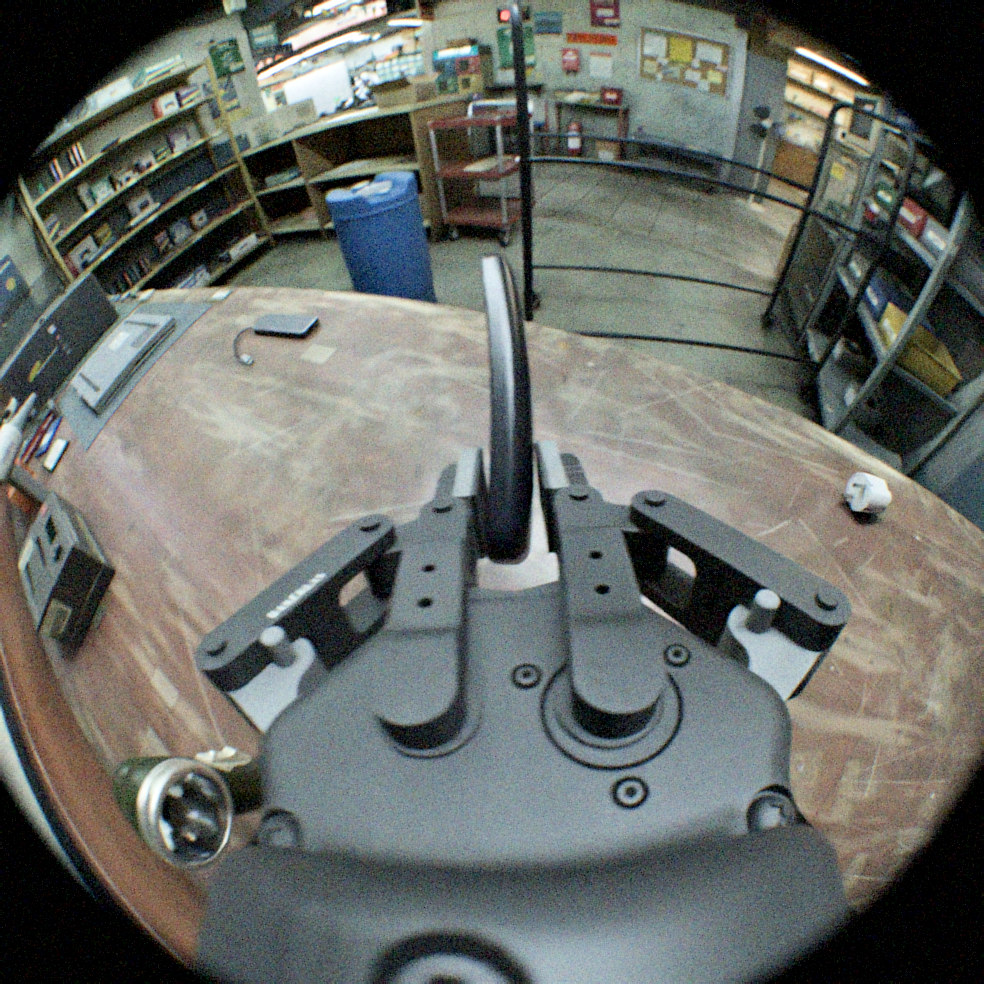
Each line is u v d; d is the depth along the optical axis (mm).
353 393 382
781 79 1320
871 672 194
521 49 448
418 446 340
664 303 1621
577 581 63
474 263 1893
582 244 1962
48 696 187
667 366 370
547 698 50
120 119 813
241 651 60
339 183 2166
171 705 229
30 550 238
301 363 420
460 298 1714
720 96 1852
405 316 444
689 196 2570
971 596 187
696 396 347
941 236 335
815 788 160
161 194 1564
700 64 1637
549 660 56
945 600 199
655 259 1858
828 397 1122
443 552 74
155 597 281
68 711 203
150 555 305
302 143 1686
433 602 62
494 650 59
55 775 113
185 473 354
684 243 1990
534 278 1768
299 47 2299
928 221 371
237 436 371
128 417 430
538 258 1882
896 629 204
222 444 368
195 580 289
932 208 464
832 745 174
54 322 494
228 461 355
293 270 2156
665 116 2363
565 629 61
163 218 1706
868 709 179
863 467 290
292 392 395
